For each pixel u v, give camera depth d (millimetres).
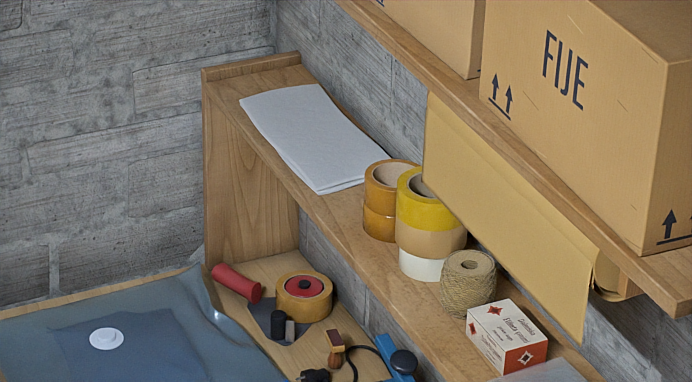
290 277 3202
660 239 1666
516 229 2002
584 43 1692
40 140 3141
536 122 1822
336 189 2765
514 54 1839
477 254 2480
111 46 3108
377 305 3065
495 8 1859
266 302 3214
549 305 1964
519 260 2011
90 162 3210
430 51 2045
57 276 3311
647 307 2217
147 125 3225
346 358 3066
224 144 3172
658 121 1588
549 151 1806
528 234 1976
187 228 3390
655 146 1602
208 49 3203
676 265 1660
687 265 1660
